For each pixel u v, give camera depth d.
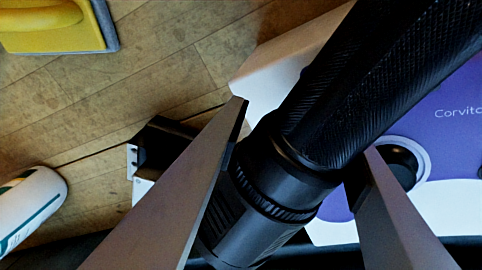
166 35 0.266
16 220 0.347
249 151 0.102
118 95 0.313
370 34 0.072
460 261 0.206
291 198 0.097
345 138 0.084
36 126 0.368
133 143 0.270
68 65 0.311
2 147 0.403
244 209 0.103
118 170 0.369
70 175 0.397
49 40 0.280
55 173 0.394
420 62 0.070
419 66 0.071
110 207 0.408
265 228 0.104
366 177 0.091
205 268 0.301
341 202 0.171
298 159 0.092
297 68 0.171
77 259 0.409
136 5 0.260
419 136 0.141
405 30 0.068
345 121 0.082
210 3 0.242
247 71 0.185
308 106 0.086
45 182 0.381
